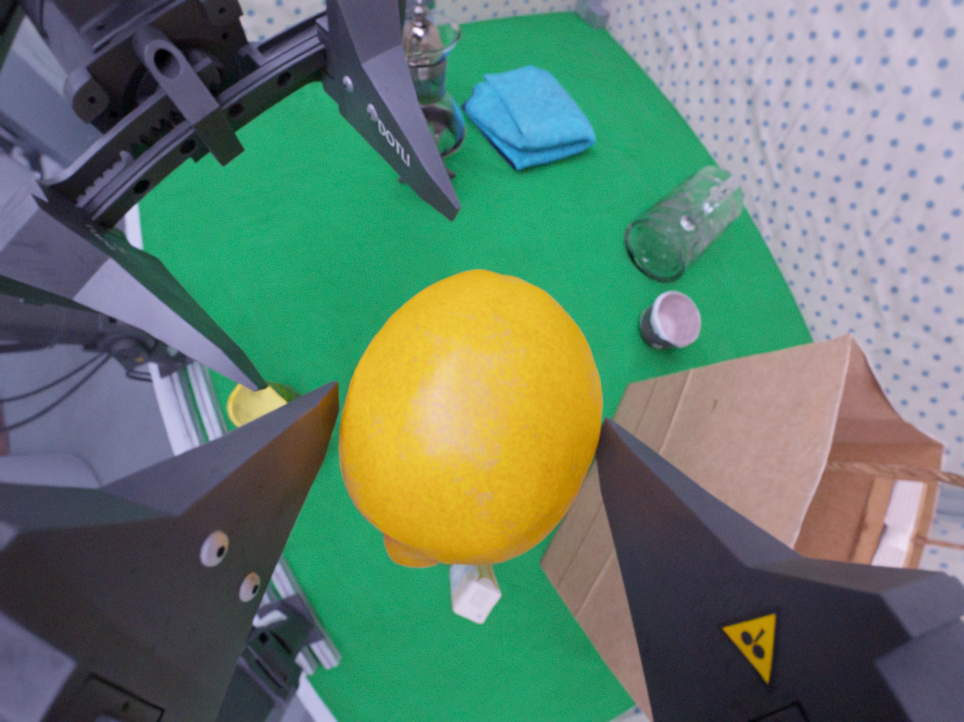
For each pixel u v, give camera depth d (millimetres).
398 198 474
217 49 78
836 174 368
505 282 94
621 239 502
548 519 83
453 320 82
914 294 326
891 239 332
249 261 439
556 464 78
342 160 476
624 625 215
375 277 453
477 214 482
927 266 297
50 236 54
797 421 175
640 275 496
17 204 51
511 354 78
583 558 329
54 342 216
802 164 410
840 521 228
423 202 477
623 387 466
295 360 426
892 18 202
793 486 157
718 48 425
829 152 362
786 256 514
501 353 78
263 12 376
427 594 399
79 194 67
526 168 504
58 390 1025
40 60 226
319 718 352
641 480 76
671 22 465
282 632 303
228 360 84
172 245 429
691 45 463
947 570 261
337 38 84
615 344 474
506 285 92
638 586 70
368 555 399
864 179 333
